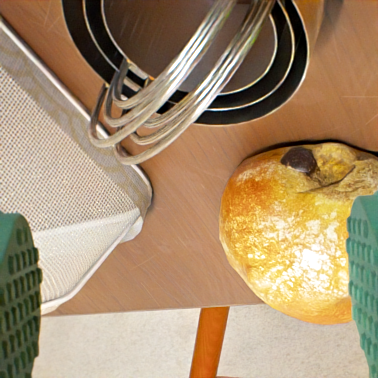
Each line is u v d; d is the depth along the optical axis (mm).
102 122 432
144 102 274
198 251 510
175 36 337
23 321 139
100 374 1831
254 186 403
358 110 389
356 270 147
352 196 392
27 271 144
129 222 461
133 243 518
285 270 401
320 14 306
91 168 465
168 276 541
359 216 144
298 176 399
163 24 336
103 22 318
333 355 1613
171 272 536
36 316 148
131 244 519
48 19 382
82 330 1930
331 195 392
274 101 328
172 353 1781
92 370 1847
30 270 147
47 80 405
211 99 266
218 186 455
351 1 341
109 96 316
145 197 459
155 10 335
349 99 384
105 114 305
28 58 396
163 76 271
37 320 147
